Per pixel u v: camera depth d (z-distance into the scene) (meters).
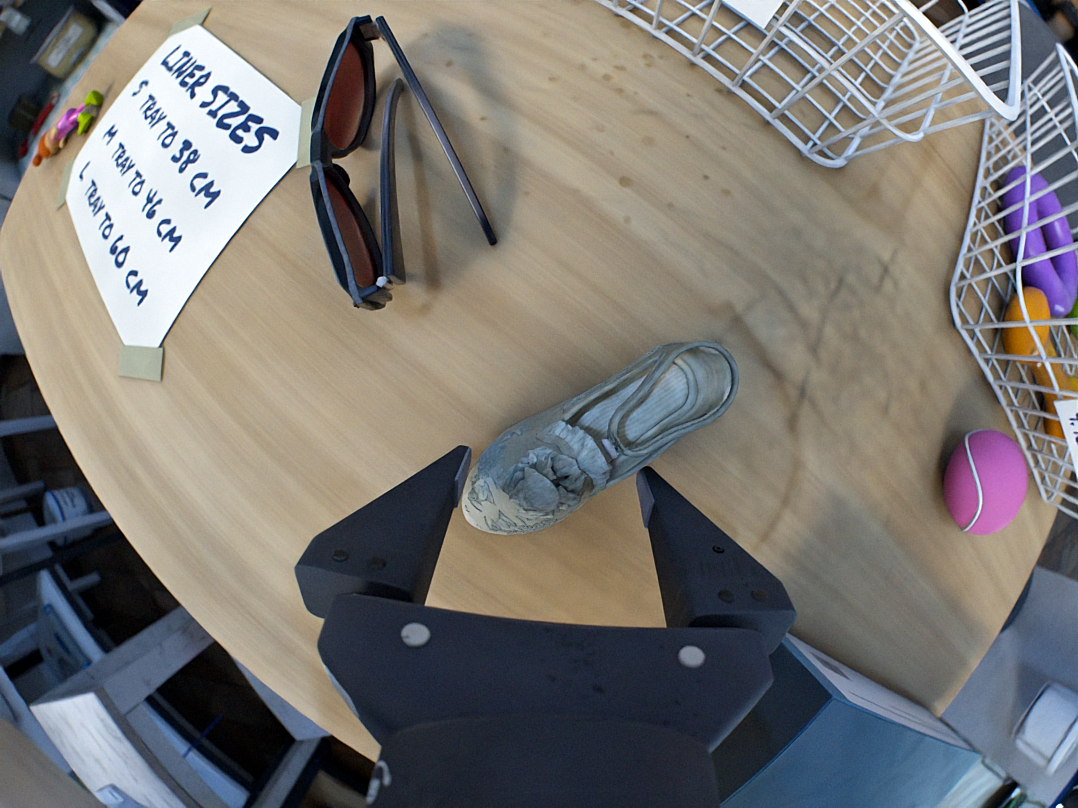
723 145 0.191
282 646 0.196
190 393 0.191
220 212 0.186
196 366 0.190
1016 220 0.170
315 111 0.147
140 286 0.186
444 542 0.195
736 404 0.196
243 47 0.183
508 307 0.193
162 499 0.192
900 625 0.203
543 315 0.193
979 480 0.156
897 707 0.159
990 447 0.156
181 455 0.192
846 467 0.198
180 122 0.182
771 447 0.197
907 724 0.130
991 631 0.207
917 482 0.199
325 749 0.955
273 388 0.192
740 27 0.187
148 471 0.191
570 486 0.147
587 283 0.193
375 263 0.188
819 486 0.198
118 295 0.186
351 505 0.194
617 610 0.198
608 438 0.150
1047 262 0.158
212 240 0.187
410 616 0.087
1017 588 0.207
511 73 0.188
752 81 0.185
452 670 0.076
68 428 0.189
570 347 0.194
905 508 0.200
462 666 0.077
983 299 0.192
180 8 0.177
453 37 0.187
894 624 0.203
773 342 0.195
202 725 0.961
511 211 0.191
